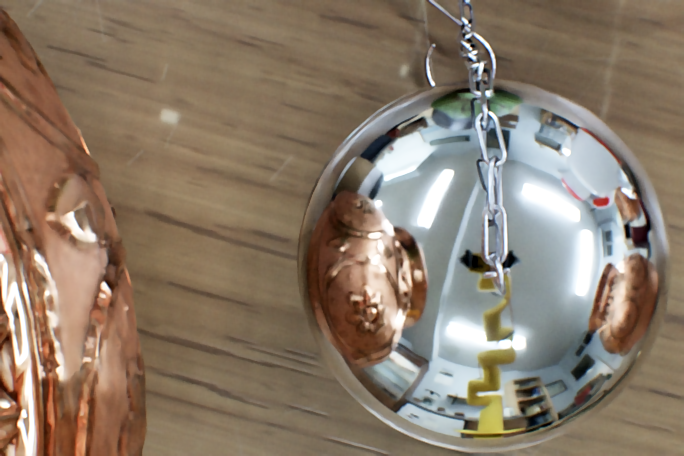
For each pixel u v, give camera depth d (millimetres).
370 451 229
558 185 171
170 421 230
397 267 171
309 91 228
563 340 171
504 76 227
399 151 175
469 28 210
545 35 227
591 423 228
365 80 227
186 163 229
